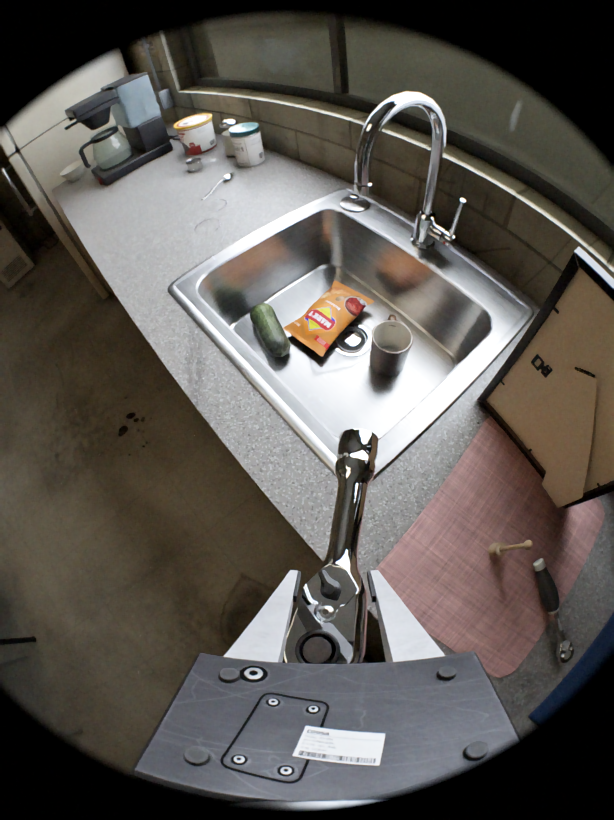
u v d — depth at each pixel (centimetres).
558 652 32.1
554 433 39.2
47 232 244.9
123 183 94.3
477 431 49.9
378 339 72.9
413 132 56.7
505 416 47.8
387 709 6.7
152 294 68.0
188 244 73.3
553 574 39.1
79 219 88.8
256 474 51.2
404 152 57.9
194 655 116.1
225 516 139.0
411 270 68.3
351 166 73.2
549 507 43.4
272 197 77.6
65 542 139.3
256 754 5.2
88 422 163.3
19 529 143.4
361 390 73.3
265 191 79.2
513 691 32.4
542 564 38.2
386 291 79.8
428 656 11.0
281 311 83.4
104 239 80.3
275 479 50.6
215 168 88.4
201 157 93.6
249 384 57.0
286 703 7.2
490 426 49.7
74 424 163.9
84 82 82.6
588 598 36.0
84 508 145.4
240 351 59.4
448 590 41.3
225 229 73.9
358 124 60.0
